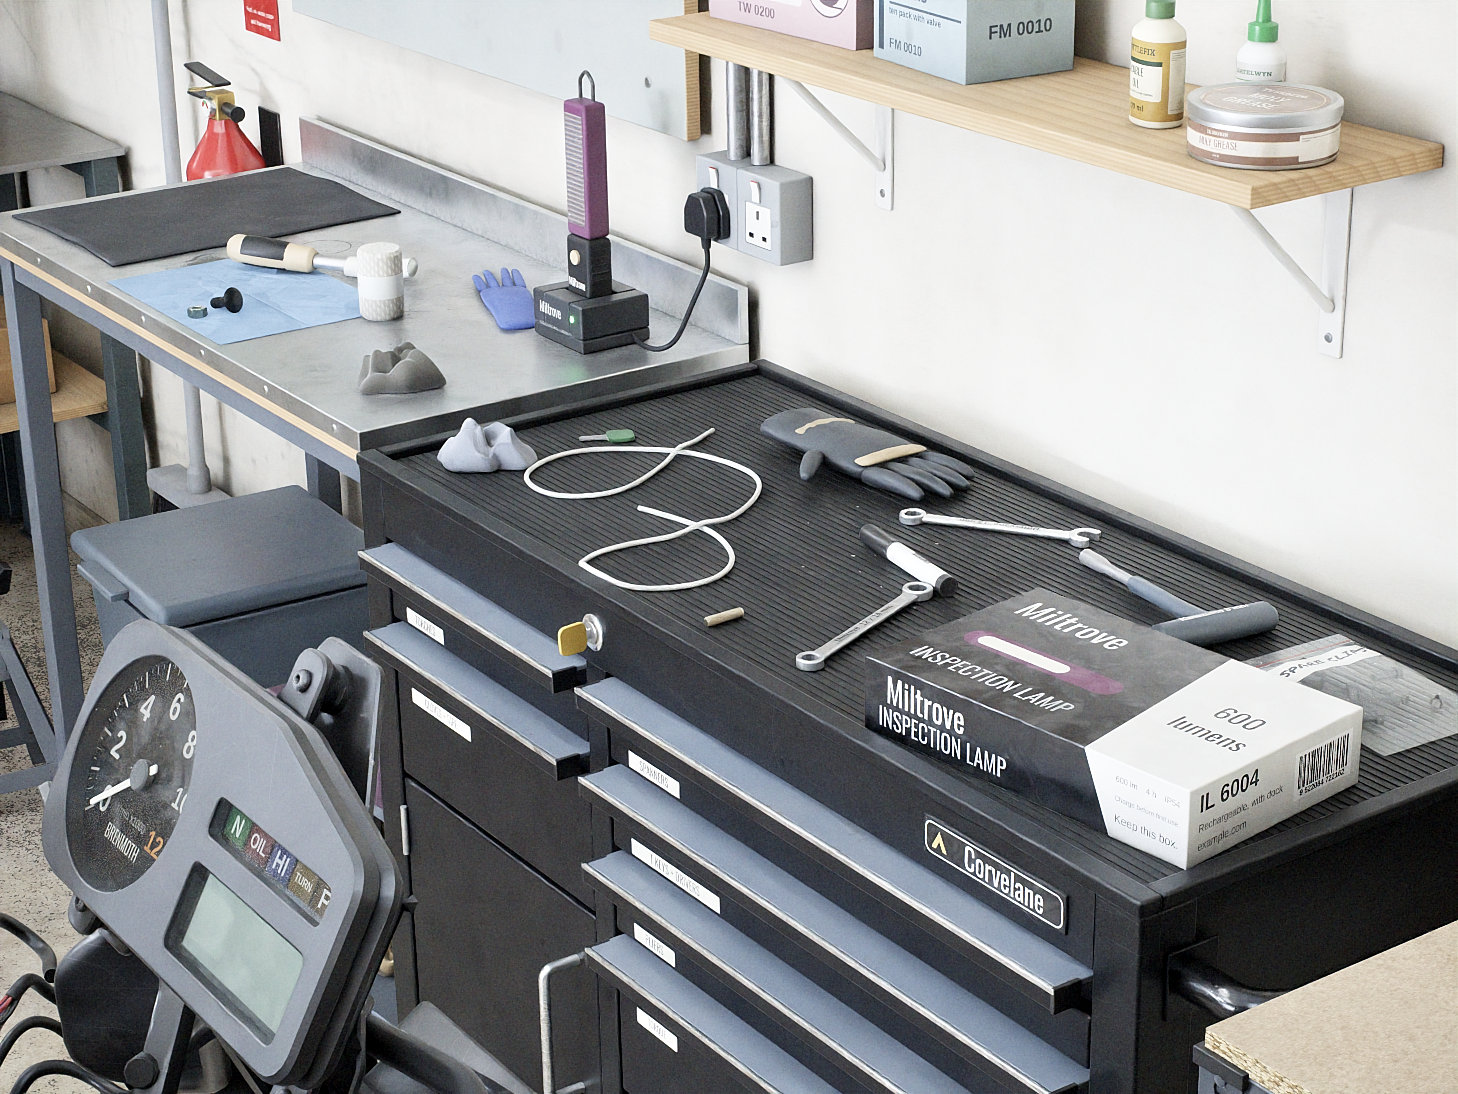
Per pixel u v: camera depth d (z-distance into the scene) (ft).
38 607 14.812
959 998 6.473
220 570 11.256
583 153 9.323
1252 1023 5.199
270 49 12.256
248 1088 4.143
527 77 10.259
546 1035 8.059
